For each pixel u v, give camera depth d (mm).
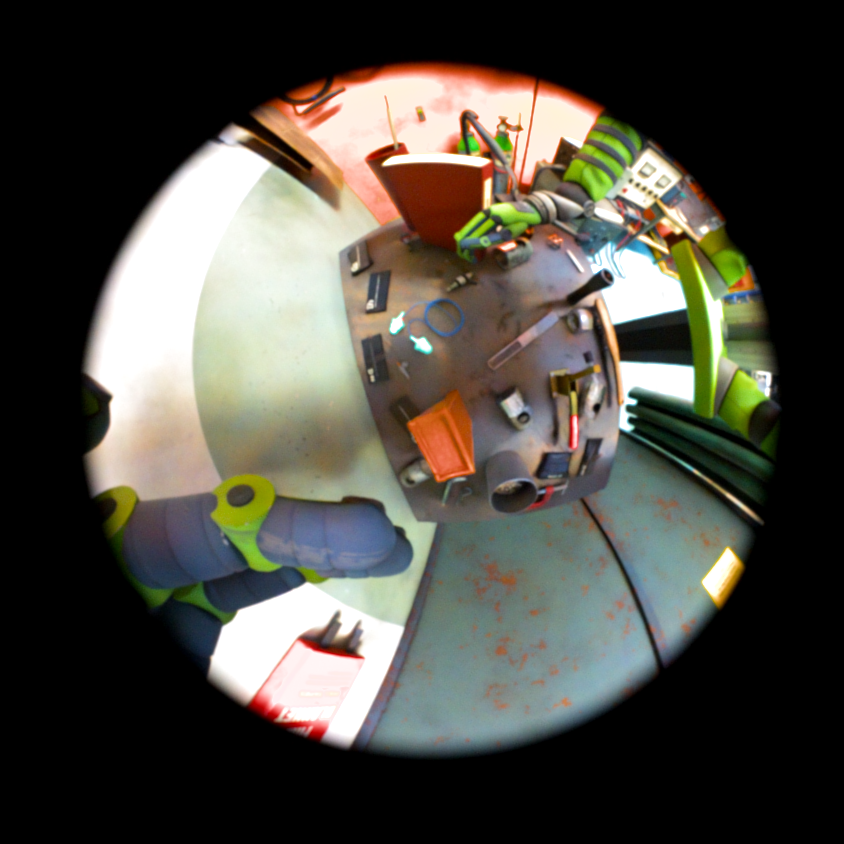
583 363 255
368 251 291
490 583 331
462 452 171
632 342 362
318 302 278
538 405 308
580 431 292
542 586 239
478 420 349
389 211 622
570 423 256
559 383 272
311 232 197
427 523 604
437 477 188
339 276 347
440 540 595
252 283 109
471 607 257
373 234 270
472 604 267
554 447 319
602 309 178
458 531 627
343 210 298
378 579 249
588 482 311
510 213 93
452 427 167
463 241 134
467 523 661
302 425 228
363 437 386
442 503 418
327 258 285
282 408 194
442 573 424
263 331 156
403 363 343
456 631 176
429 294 300
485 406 338
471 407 346
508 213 94
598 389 216
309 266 230
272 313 167
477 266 257
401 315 305
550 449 323
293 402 216
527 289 247
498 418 338
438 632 180
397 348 350
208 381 73
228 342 97
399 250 278
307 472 214
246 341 127
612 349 195
